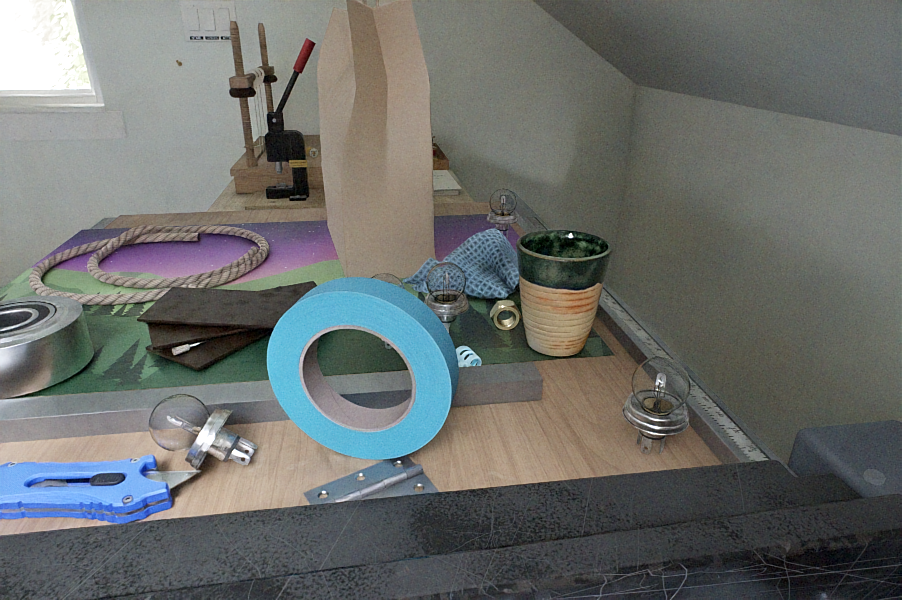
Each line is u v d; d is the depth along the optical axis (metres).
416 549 0.288
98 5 1.790
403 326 0.371
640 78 1.980
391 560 0.282
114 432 0.446
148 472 0.393
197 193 2.052
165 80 1.897
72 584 0.270
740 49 1.201
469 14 1.941
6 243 2.032
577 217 2.283
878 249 1.152
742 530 0.266
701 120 1.722
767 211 1.463
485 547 0.290
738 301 1.598
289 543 0.292
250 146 1.480
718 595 0.262
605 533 0.267
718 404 0.455
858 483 0.336
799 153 1.345
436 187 1.504
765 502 0.317
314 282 0.666
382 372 0.528
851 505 0.278
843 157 1.223
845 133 1.215
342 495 0.379
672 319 1.953
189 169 2.016
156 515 0.372
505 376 0.484
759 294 1.511
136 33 1.833
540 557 0.255
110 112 1.900
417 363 0.380
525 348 0.566
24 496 0.365
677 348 1.932
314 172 1.502
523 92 2.066
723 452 0.414
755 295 1.527
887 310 1.140
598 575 0.248
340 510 0.312
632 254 2.219
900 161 1.094
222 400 0.452
